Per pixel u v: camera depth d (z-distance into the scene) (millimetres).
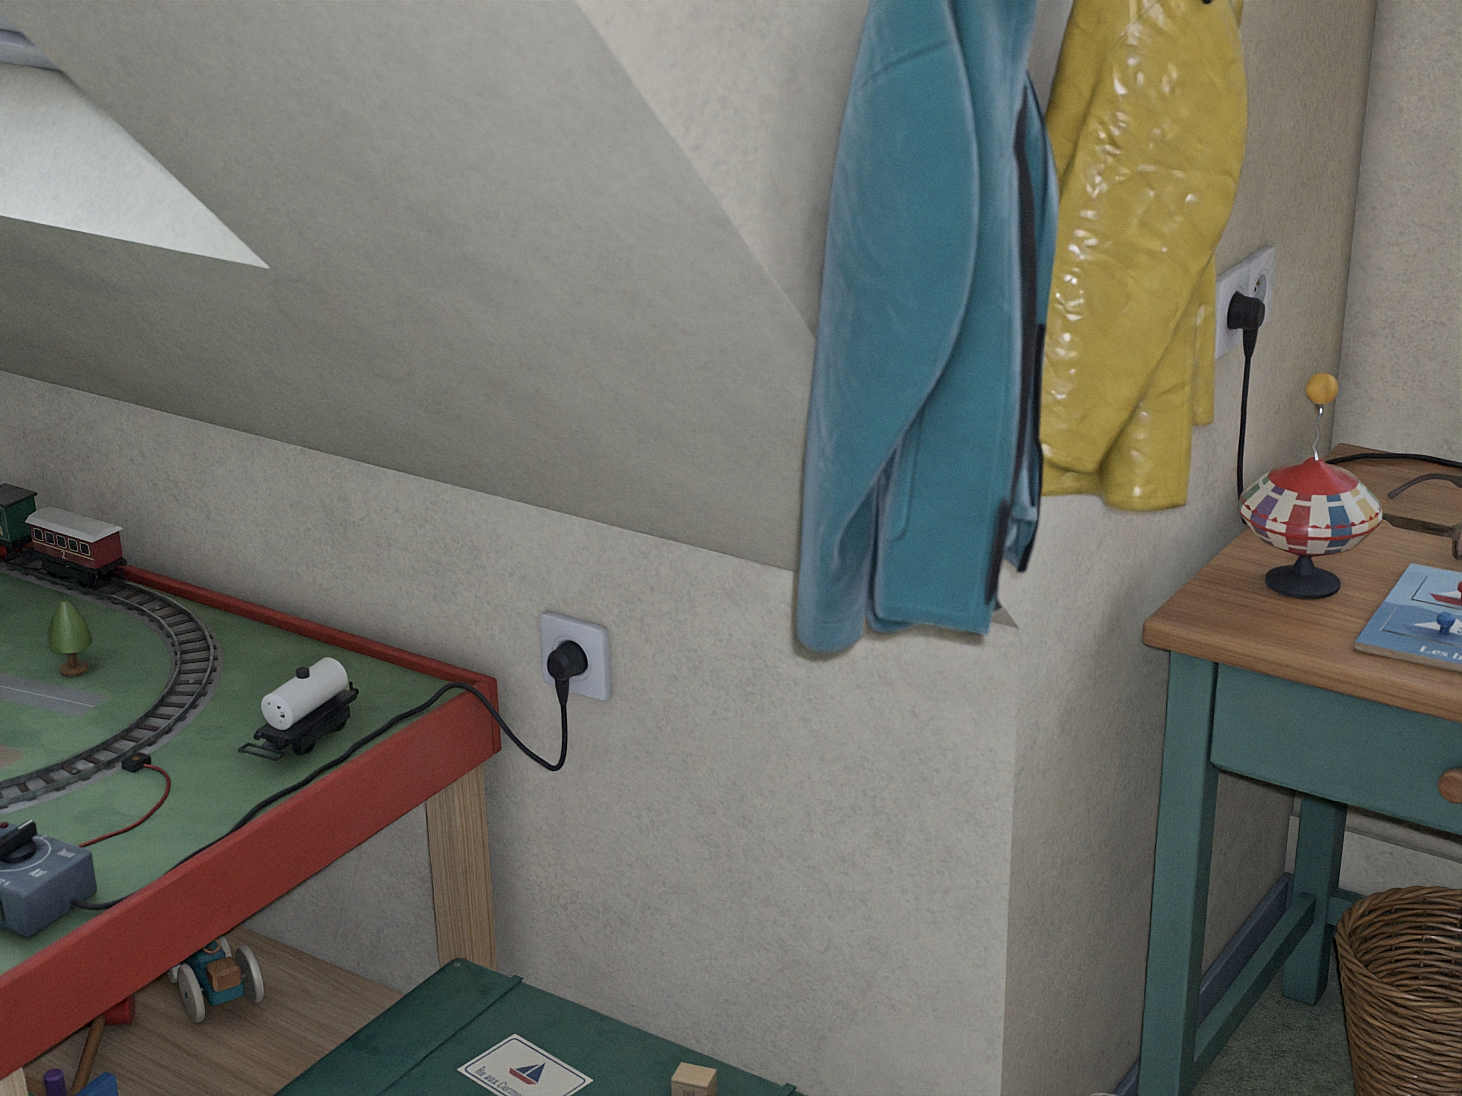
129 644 2406
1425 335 2482
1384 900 2413
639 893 2306
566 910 2381
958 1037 2123
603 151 1361
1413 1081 2294
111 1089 2135
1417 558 2172
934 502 1443
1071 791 2106
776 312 1484
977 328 1398
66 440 2587
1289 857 2813
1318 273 2410
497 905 2443
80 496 2610
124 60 1546
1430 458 2408
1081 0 1630
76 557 2509
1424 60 2374
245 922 2729
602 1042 2102
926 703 2000
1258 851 2702
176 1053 2353
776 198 1417
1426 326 2477
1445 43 2355
